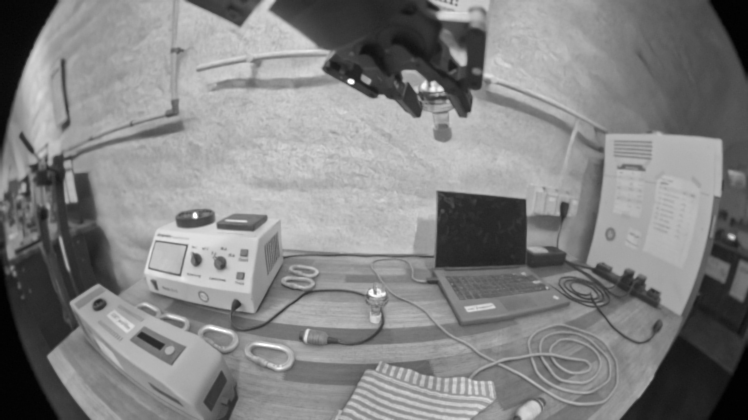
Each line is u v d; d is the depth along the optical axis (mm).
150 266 289
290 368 248
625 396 106
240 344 266
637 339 201
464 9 418
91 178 472
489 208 616
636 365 146
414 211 762
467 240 600
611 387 139
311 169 671
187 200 651
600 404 123
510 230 613
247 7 69
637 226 466
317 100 589
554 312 381
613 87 542
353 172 687
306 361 268
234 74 496
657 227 368
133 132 478
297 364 258
